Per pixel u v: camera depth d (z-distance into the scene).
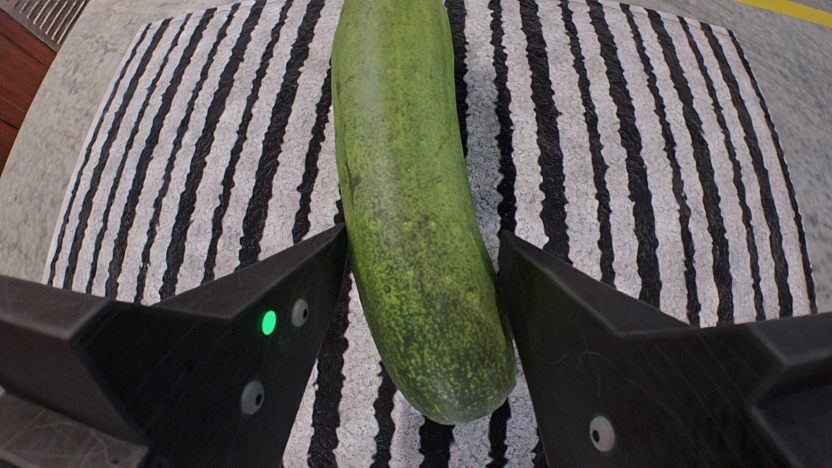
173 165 0.142
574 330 0.057
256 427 0.052
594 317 0.051
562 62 0.144
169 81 0.160
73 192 0.144
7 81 0.754
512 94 0.140
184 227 0.132
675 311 0.109
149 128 0.151
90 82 0.177
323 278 0.080
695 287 0.111
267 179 0.135
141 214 0.136
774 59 0.148
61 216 0.140
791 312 0.102
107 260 0.130
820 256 0.111
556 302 0.064
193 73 0.159
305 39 0.158
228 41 0.164
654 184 0.124
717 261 0.113
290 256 0.071
